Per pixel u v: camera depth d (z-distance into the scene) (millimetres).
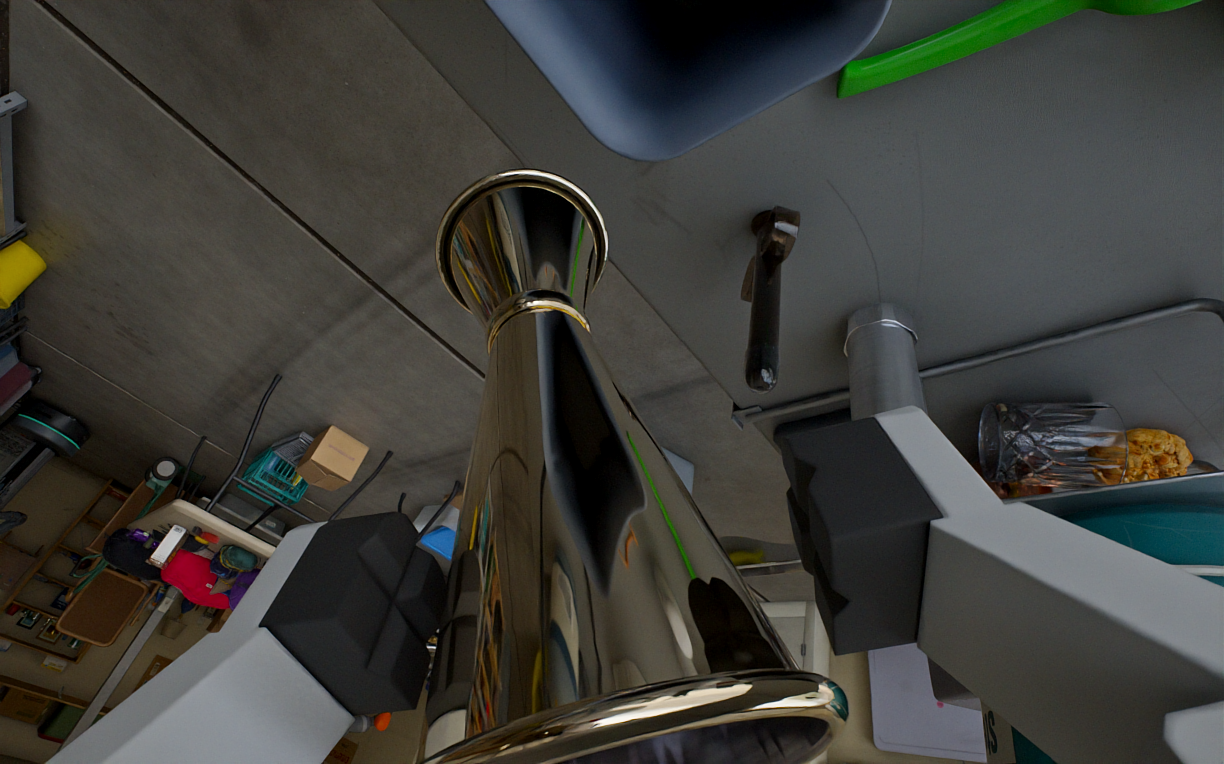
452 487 2936
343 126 1291
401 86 1172
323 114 1275
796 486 54
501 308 106
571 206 133
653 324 1579
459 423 2338
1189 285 346
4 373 3085
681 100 233
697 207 408
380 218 1509
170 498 4556
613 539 53
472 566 56
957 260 383
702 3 295
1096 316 386
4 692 4719
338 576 53
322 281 1802
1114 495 317
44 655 5018
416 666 59
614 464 64
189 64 1241
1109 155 300
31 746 4748
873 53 296
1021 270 375
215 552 2527
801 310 460
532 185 130
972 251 375
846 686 2779
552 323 97
